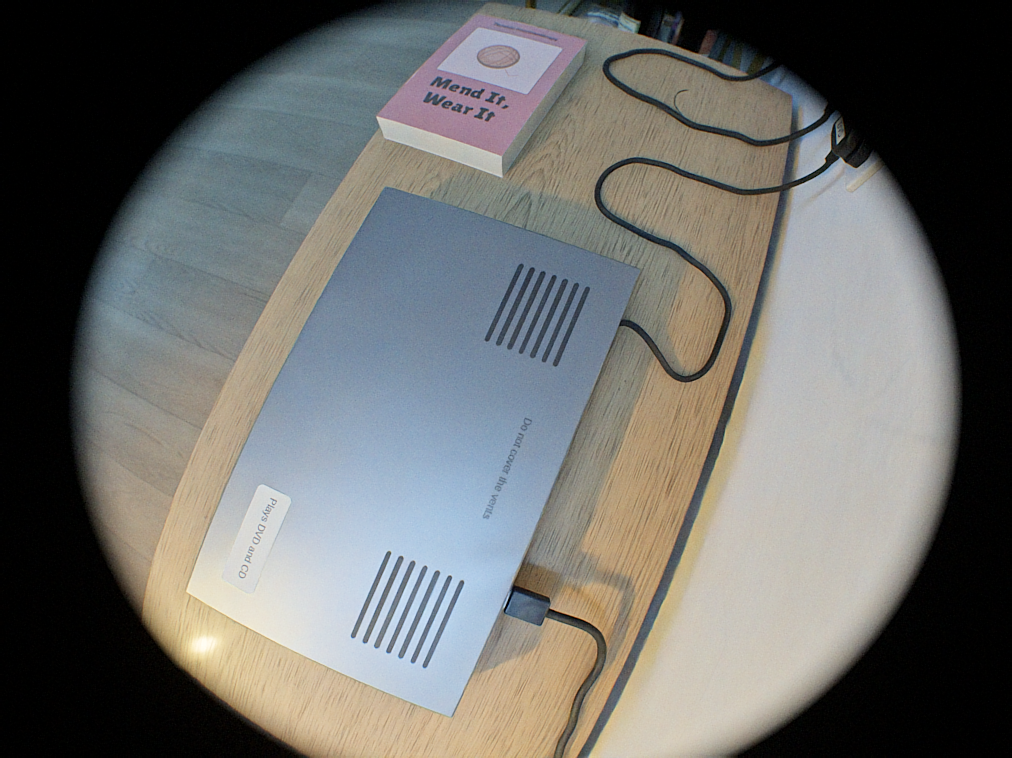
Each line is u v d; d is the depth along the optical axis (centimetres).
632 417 30.8
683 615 26.5
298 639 23.3
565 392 26.3
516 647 27.7
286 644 23.2
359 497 24.9
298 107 94.5
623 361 31.5
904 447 15.0
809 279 28.0
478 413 26.0
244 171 90.8
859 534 15.6
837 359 21.9
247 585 23.8
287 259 86.4
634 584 28.6
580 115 35.7
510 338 26.9
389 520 24.7
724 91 36.9
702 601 25.1
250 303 84.5
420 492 25.1
